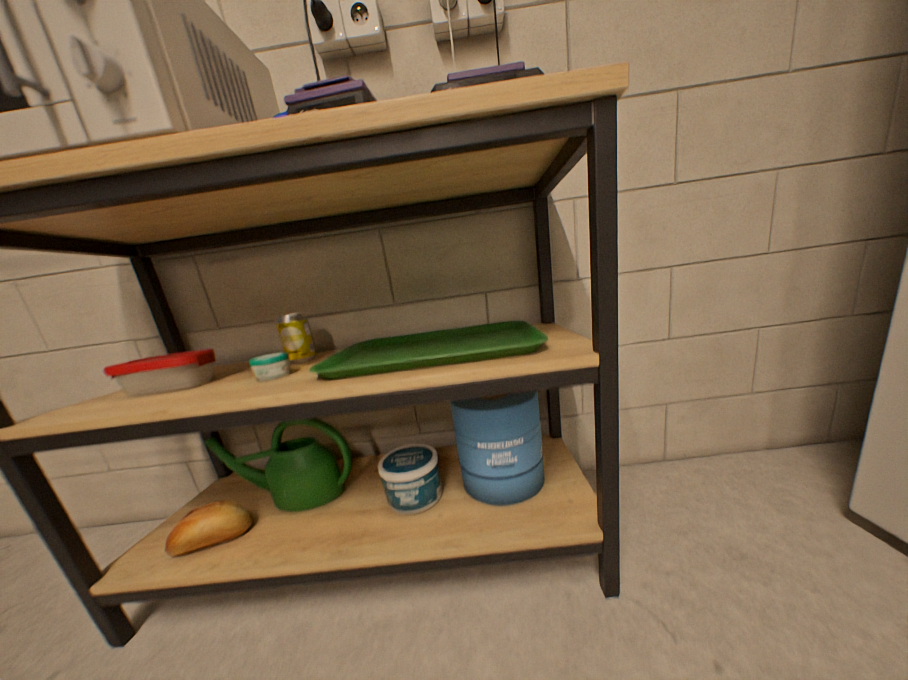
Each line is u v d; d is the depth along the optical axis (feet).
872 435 2.096
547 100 1.277
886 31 2.340
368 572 1.989
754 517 2.508
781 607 1.869
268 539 2.239
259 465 3.342
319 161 1.368
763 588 1.985
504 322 2.700
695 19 2.320
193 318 2.918
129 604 2.498
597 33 2.343
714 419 3.198
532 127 1.333
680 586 2.065
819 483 2.760
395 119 1.292
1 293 2.856
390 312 2.903
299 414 1.693
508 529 2.035
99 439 1.734
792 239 2.733
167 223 2.165
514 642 1.877
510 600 2.124
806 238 2.731
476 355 1.766
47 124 1.355
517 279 2.824
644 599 2.016
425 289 2.847
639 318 2.919
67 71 1.304
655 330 2.950
